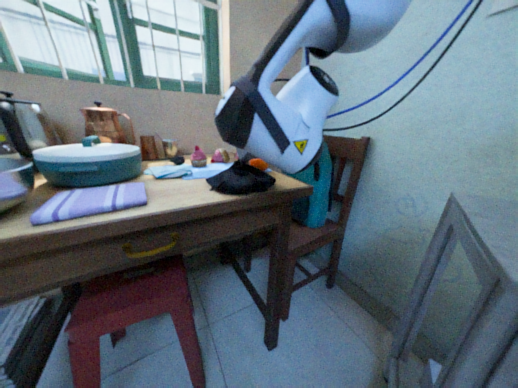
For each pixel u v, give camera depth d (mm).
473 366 283
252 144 291
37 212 348
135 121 879
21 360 752
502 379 270
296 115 295
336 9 254
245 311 996
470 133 623
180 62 970
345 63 942
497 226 355
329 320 966
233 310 1000
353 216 1020
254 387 724
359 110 913
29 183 385
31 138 617
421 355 831
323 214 940
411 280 823
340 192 1071
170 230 449
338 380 754
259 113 263
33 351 818
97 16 1022
